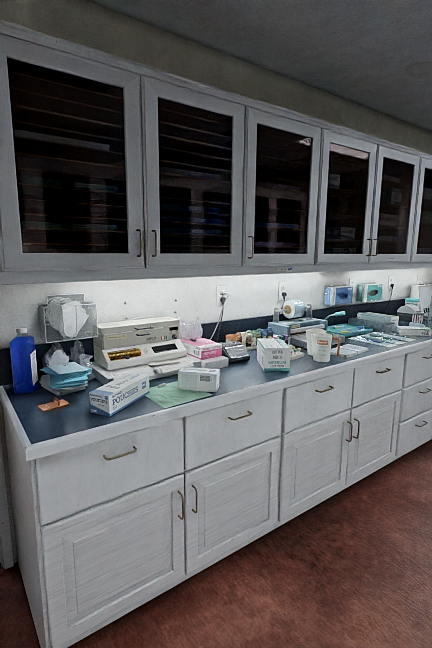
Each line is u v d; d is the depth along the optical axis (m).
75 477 1.219
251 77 2.123
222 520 1.636
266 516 1.815
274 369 1.818
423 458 2.684
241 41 1.888
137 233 1.539
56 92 1.408
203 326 2.163
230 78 2.046
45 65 1.265
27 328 1.644
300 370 1.839
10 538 1.717
